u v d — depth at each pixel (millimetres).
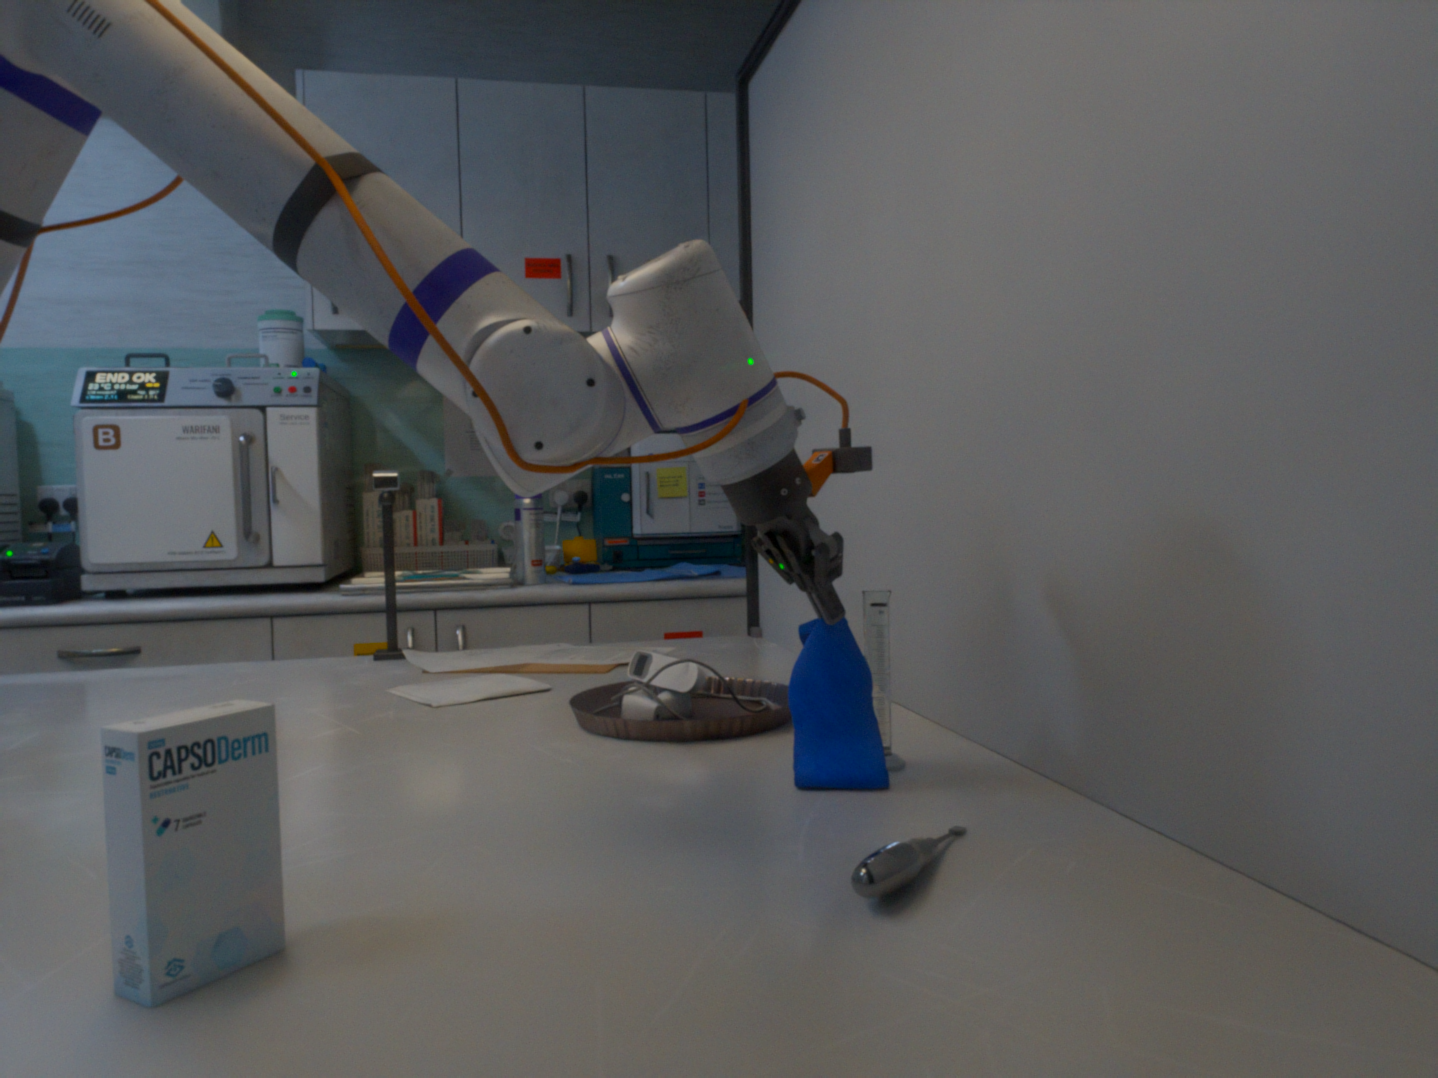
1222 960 604
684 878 753
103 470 2201
